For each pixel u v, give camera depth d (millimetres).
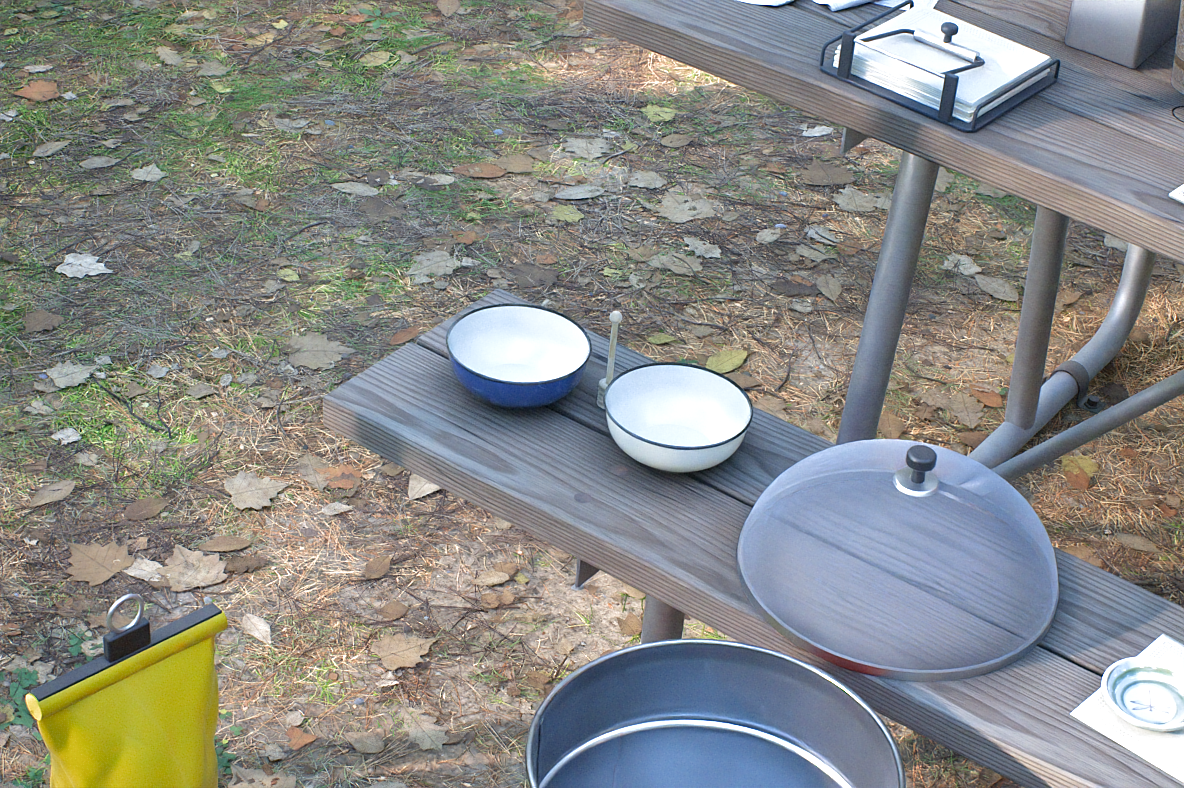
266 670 2635
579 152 3706
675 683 2021
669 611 2345
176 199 3490
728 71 2359
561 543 2205
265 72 3857
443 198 3552
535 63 3962
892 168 3752
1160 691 2032
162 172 3551
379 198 3536
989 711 2008
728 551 2169
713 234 3527
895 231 2485
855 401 2584
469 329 2378
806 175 3704
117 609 2698
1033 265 2932
